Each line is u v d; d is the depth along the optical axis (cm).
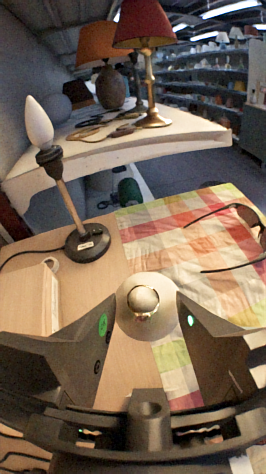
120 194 96.9
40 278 23.7
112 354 20.9
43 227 52.2
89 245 31.8
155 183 190.4
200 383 6.8
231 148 243.6
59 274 30.9
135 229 36.0
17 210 38.2
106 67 59.7
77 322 7.8
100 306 9.7
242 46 150.9
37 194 52.4
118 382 18.2
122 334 22.8
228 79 218.3
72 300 27.1
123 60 66.4
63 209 79.7
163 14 19.1
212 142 38.9
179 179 191.1
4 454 7.4
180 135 36.1
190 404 15.0
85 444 11.7
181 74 342.8
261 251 28.3
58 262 32.4
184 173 199.0
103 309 9.3
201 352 7.1
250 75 147.6
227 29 274.2
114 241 34.7
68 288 28.7
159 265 29.7
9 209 35.6
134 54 41.7
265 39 110.6
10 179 32.4
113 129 43.3
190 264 29.0
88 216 137.3
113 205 141.6
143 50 27.4
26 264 33.3
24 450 9.2
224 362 5.0
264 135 166.8
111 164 37.6
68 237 34.5
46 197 60.4
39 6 26.8
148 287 10.2
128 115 50.2
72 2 32.4
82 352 6.3
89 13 48.2
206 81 275.0
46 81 78.2
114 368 19.5
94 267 31.1
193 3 154.5
